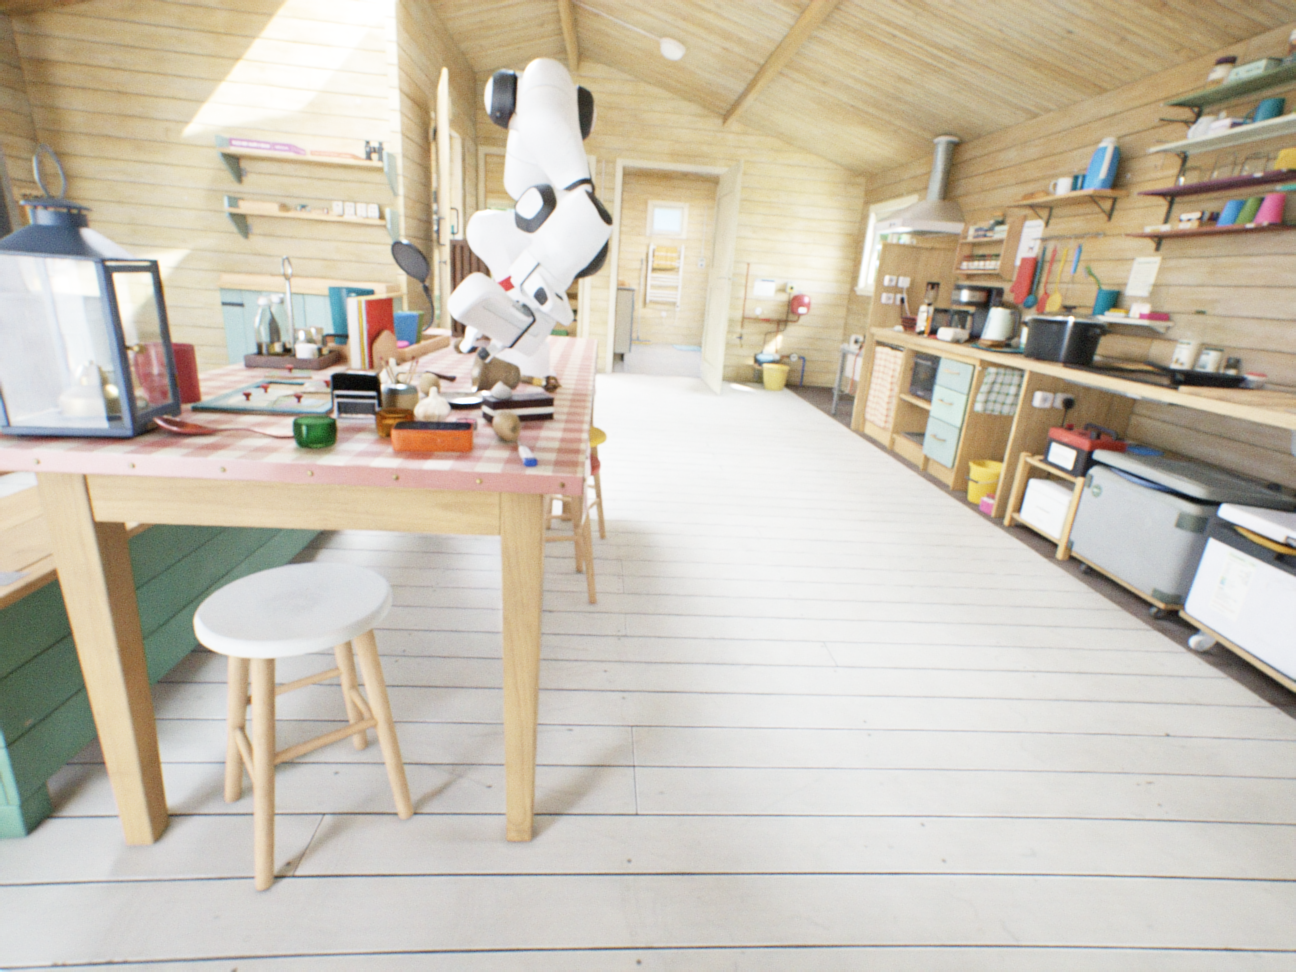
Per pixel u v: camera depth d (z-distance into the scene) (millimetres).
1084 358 2983
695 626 2042
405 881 1140
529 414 1200
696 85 5660
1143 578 2316
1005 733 1647
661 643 1934
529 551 1041
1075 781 1501
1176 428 2899
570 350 2278
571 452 1024
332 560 2295
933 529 3039
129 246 4024
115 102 3792
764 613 2153
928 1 3200
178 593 1551
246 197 3981
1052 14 2962
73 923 1043
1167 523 2231
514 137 1414
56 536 983
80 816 1230
